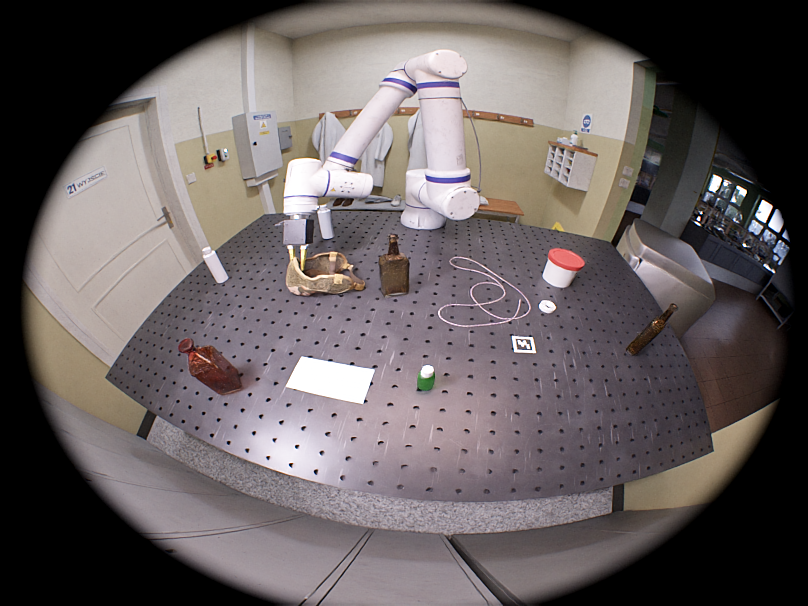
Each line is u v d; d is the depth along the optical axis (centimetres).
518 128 194.8
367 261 91.2
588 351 61.1
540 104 164.0
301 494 90.1
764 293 222.4
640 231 112.5
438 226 111.3
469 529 76.9
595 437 42.0
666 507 38.4
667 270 93.6
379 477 38.9
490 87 159.6
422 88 51.9
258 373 55.7
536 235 111.9
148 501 22.4
